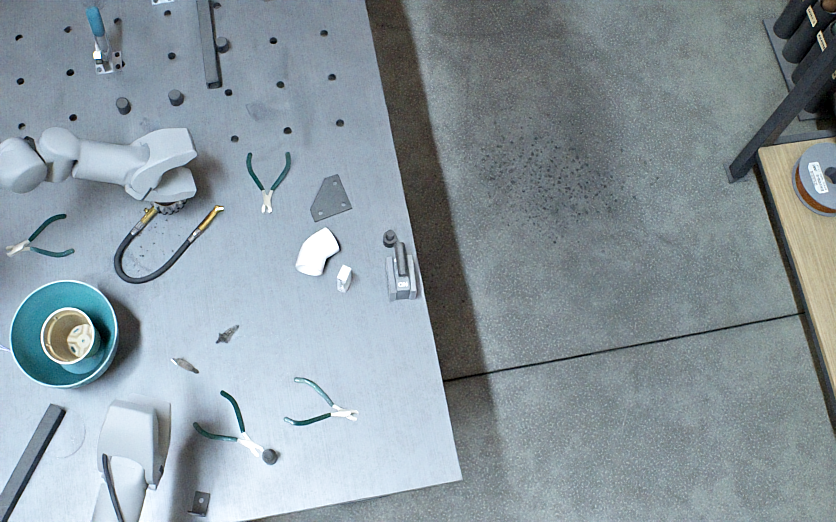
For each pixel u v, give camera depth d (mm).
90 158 1550
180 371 1686
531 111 2873
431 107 2853
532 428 2571
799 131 2925
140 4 1917
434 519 2477
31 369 1592
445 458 1672
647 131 2882
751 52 3004
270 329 1722
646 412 2606
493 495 2507
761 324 2712
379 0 2961
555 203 2783
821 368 2682
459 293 2676
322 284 1755
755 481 2566
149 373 1681
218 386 1683
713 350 2676
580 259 2734
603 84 2922
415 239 2717
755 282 2751
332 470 1651
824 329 2485
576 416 2589
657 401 2618
